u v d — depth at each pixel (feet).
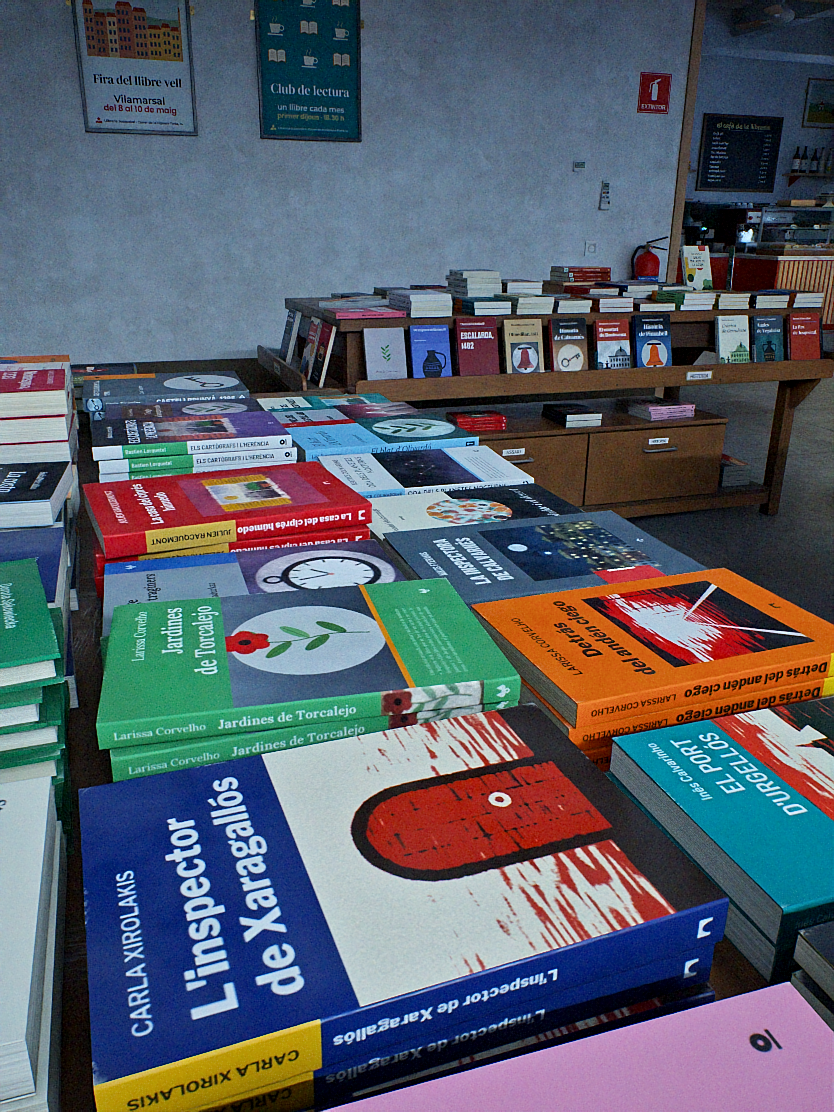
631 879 1.090
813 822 1.313
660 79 16.800
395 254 16.314
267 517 2.313
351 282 16.229
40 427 2.971
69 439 3.074
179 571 2.147
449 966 0.960
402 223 16.165
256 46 14.414
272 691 1.456
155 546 2.212
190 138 14.594
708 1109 0.847
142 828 1.172
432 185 16.109
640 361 10.795
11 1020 0.863
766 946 1.185
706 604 1.986
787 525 12.275
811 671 1.756
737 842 1.269
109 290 14.973
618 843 1.154
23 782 1.236
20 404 2.934
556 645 1.787
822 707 1.624
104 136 14.190
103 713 1.387
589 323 10.650
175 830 1.169
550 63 16.052
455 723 1.423
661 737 1.523
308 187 15.438
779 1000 0.965
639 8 16.232
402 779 1.281
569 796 1.247
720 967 1.214
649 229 17.776
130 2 13.663
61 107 13.870
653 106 16.935
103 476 3.073
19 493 2.215
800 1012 0.951
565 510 2.860
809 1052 0.906
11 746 1.337
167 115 14.339
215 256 15.330
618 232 17.583
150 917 1.023
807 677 1.758
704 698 1.676
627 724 1.634
